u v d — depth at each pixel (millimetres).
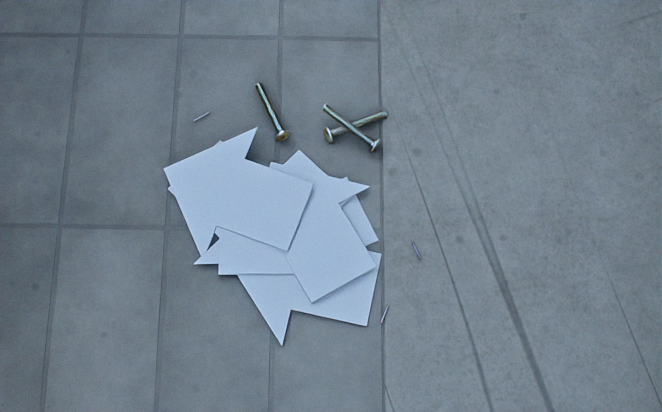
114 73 858
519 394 774
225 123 846
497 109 861
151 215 814
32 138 834
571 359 786
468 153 845
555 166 844
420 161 840
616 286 809
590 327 796
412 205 826
